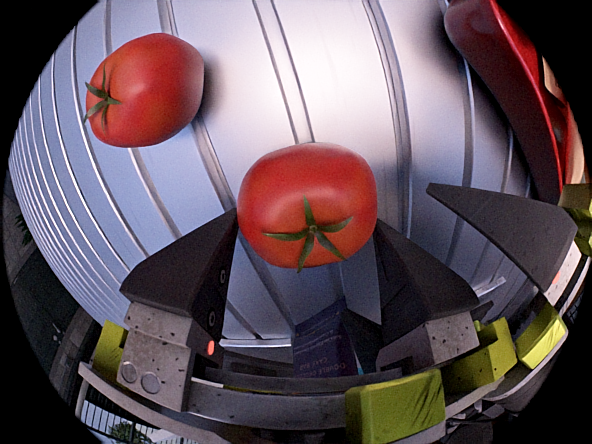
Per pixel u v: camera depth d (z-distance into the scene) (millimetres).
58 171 101
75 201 123
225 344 233
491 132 87
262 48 75
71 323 936
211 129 99
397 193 119
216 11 59
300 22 67
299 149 74
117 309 251
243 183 74
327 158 69
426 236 137
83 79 60
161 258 55
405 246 75
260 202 67
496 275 175
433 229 133
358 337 77
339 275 177
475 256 152
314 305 184
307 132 112
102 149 99
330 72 83
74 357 741
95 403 579
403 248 73
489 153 96
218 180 124
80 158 99
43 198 120
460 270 162
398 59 74
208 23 63
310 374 133
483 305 191
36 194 113
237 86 87
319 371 129
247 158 109
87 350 741
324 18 65
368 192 70
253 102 92
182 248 61
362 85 85
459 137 94
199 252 61
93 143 94
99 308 280
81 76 58
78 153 96
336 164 67
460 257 151
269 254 76
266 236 70
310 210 64
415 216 128
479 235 137
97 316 331
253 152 107
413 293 55
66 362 570
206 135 112
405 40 67
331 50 76
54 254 194
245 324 219
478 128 88
